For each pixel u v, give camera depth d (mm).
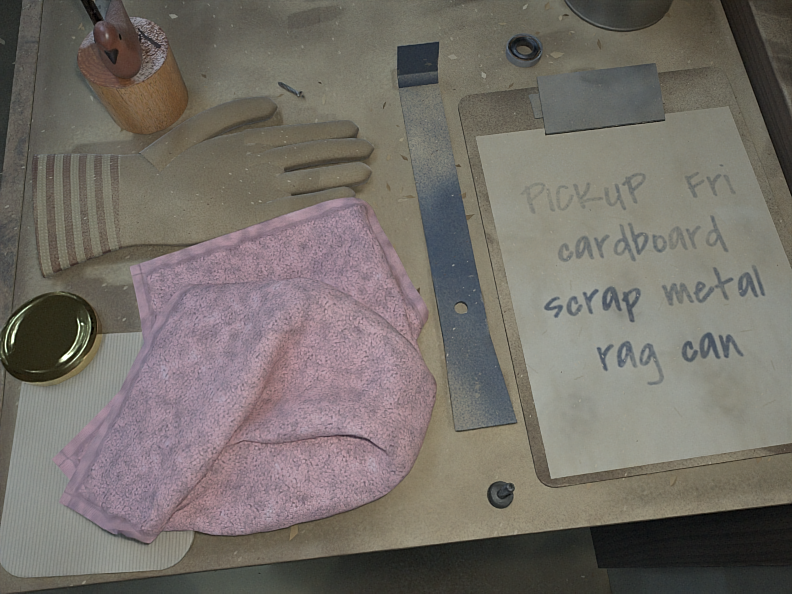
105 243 512
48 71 588
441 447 473
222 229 516
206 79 586
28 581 441
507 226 531
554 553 1255
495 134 562
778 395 483
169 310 485
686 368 490
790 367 491
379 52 597
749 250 525
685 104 574
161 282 512
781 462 470
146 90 518
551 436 472
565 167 551
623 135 562
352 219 514
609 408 479
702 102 575
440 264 519
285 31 605
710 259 522
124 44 474
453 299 508
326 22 609
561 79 565
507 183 545
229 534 438
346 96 580
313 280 469
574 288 513
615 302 509
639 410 479
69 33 603
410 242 530
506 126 566
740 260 521
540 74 589
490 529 453
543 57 596
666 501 460
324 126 548
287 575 1240
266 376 443
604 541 1181
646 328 501
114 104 527
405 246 529
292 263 518
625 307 507
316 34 604
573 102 563
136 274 514
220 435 427
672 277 516
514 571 1244
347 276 497
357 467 438
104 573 443
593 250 524
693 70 587
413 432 442
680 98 576
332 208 520
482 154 555
